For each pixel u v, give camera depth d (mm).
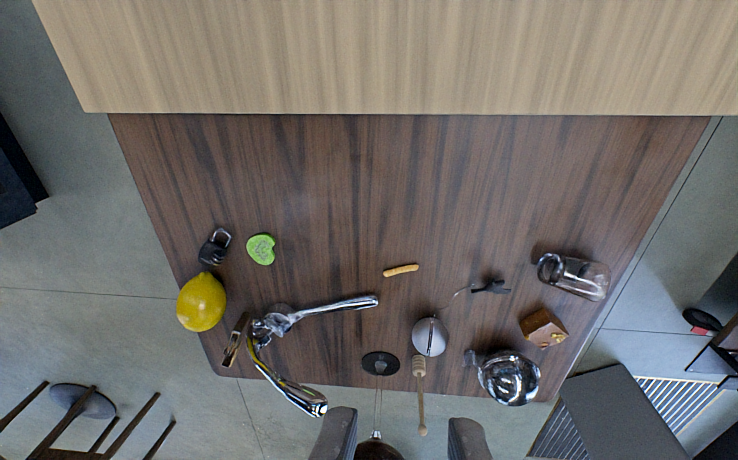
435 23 247
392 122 298
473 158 311
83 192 1251
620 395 1439
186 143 324
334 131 307
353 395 1864
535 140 298
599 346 1502
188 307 373
